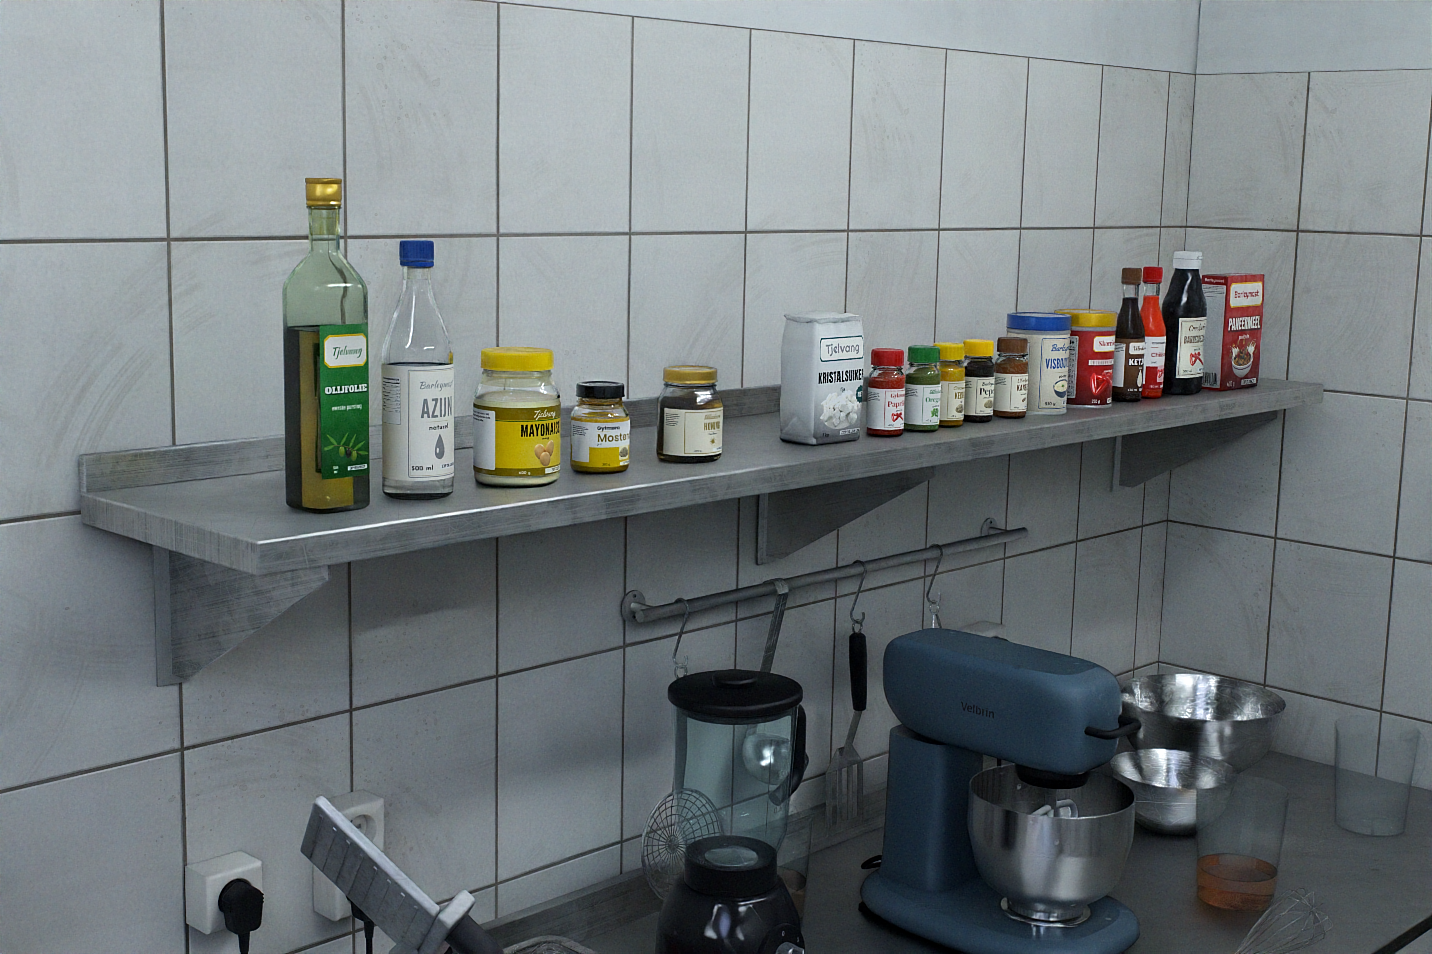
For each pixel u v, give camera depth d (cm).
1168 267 303.9
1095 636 302.3
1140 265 297.5
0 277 161.5
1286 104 291.5
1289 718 302.1
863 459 203.9
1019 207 271.2
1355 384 288.3
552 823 218.6
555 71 204.0
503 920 213.0
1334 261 288.7
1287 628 300.7
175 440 176.0
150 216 171.1
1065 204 279.7
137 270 170.8
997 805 231.8
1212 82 300.0
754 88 227.3
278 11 178.0
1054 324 236.8
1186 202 305.4
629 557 222.1
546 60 202.9
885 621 260.7
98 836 175.5
